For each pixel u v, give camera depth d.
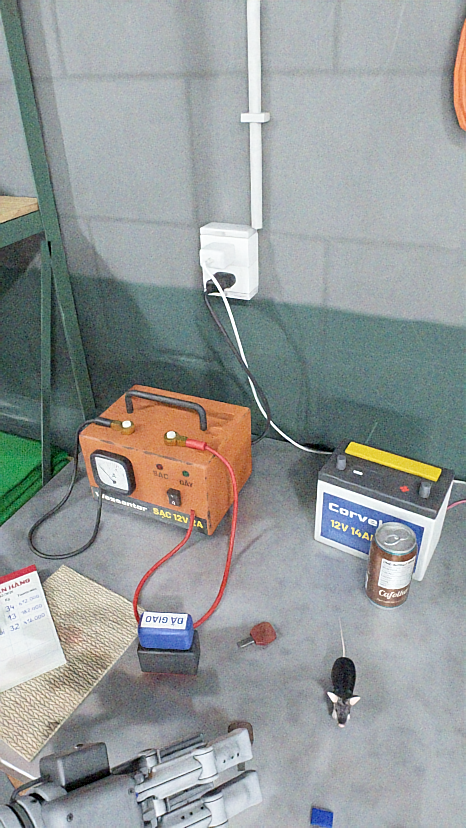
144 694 0.584
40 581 0.716
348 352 0.831
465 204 0.664
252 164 0.725
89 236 0.911
